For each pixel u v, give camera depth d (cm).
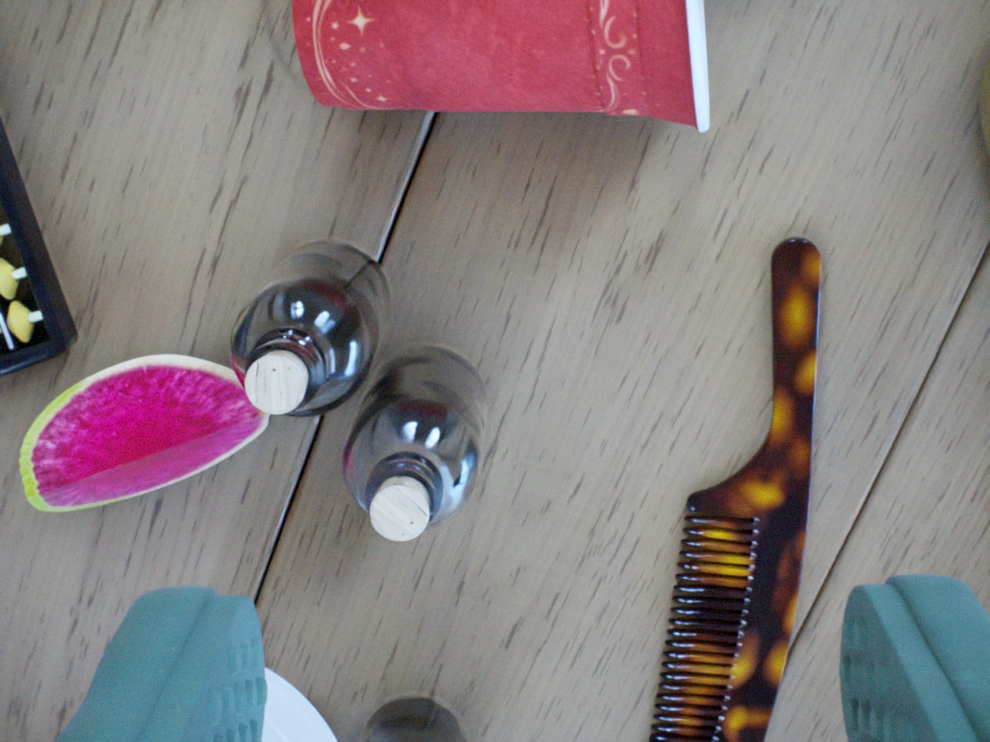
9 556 45.9
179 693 10.6
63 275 43.1
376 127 41.7
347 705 47.1
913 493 44.6
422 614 46.1
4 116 41.7
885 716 10.9
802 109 41.2
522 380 43.8
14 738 47.9
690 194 42.0
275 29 40.9
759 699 46.2
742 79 41.0
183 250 42.8
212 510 45.2
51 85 41.5
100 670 11.0
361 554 45.5
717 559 44.8
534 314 43.2
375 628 46.3
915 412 43.9
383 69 36.2
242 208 42.4
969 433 44.0
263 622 46.3
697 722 46.5
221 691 11.3
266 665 46.8
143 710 10.2
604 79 35.1
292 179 42.2
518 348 43.5
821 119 41.3
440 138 41.7
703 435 44.2
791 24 40.5
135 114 41.7
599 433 44.2
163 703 10.4
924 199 41.9
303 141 41.8
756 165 41.7
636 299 43.0
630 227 42.4
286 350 34.2
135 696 10.4
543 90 36.0
